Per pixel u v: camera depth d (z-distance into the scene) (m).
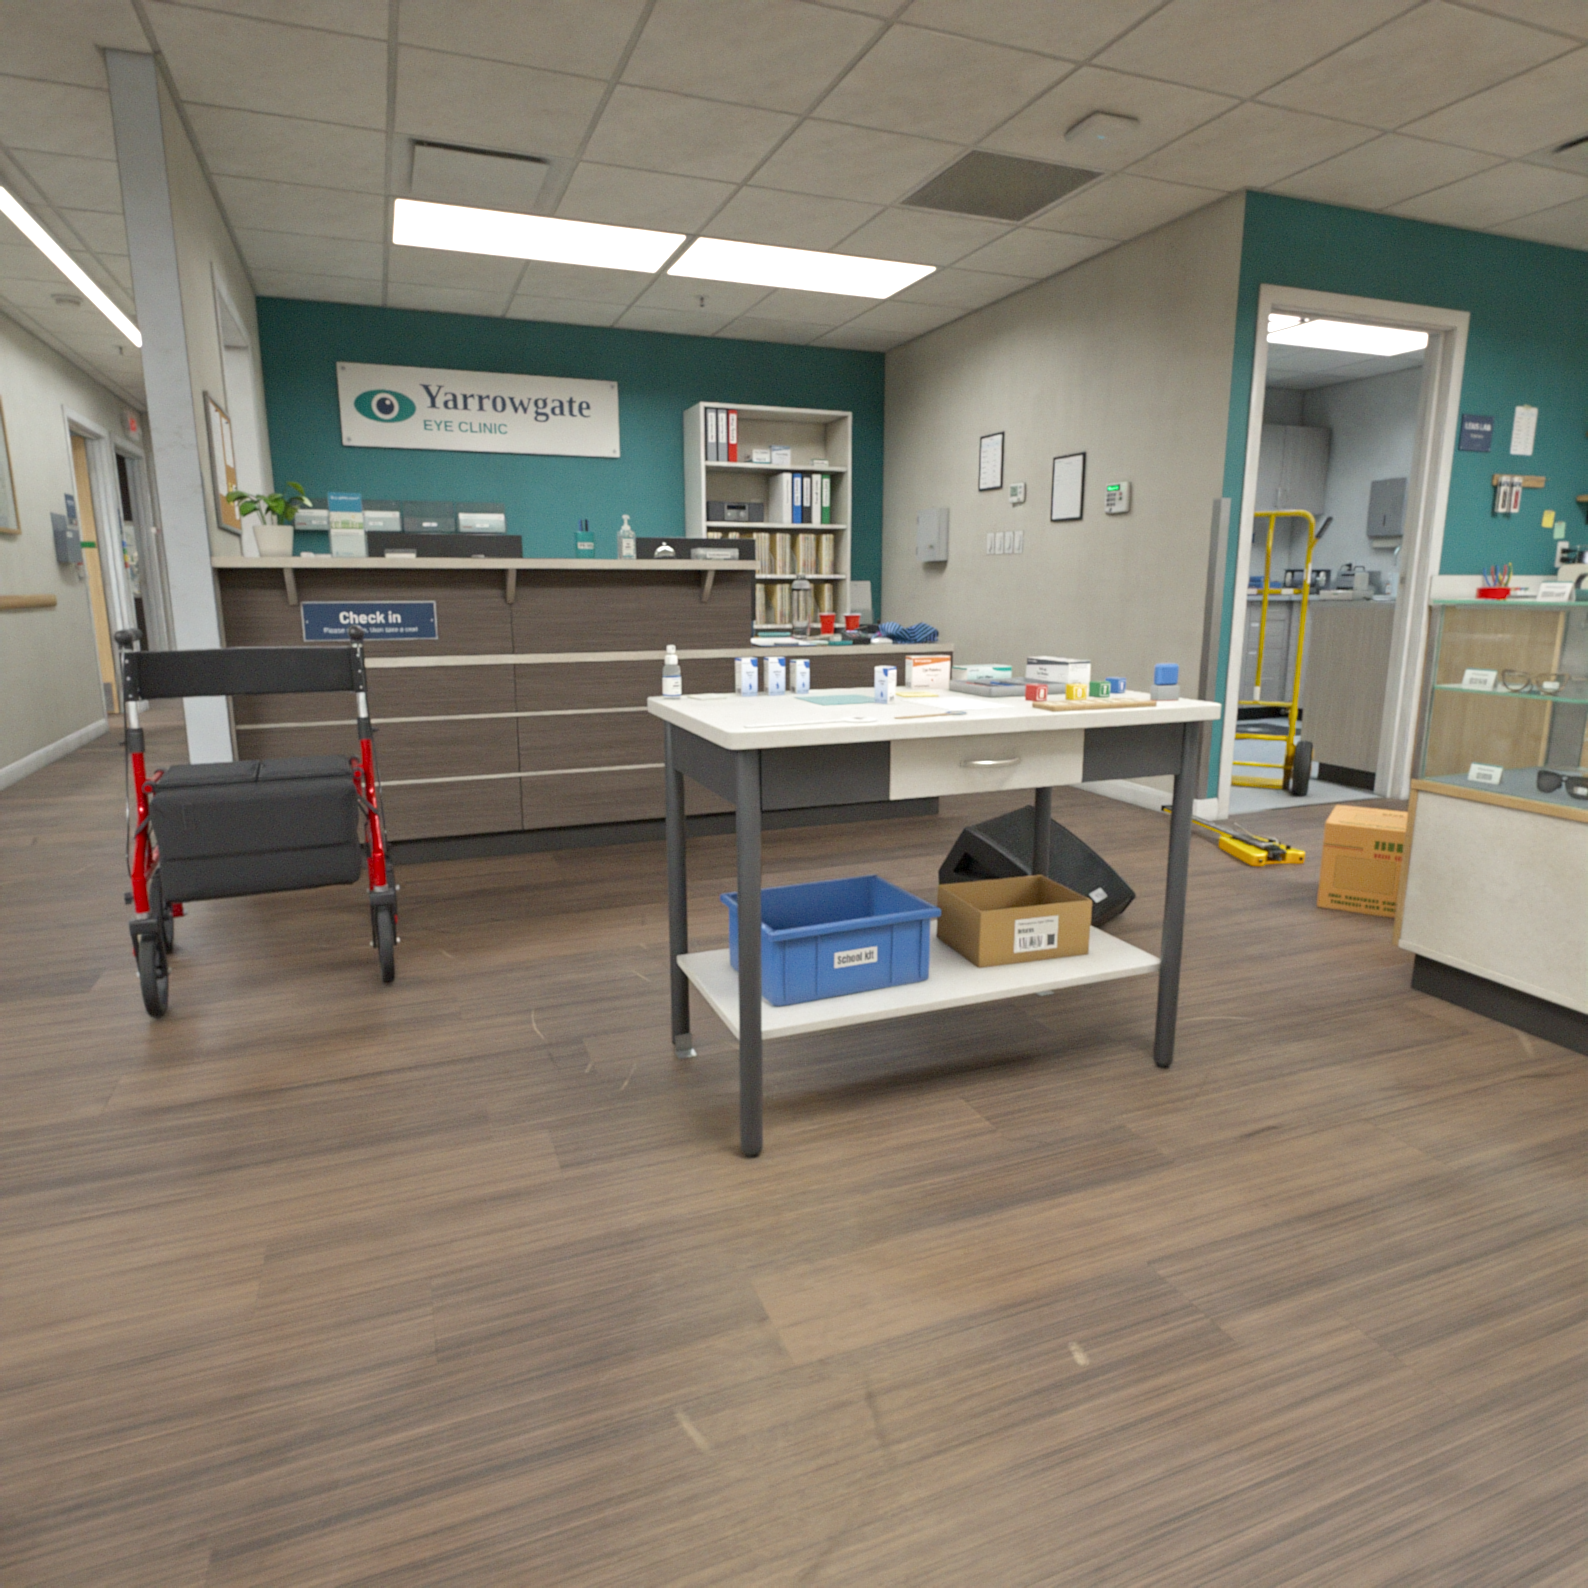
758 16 2.685
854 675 4.169
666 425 6.155
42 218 4.164
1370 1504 1.123
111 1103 1.992
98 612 7.747
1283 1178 1.738
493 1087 2.054
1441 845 2.437
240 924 3.037
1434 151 3.526
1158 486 4.399
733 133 3.381
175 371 3.026
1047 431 5.083
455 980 2.608
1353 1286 1.471
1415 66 2.946
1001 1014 2.400
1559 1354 1.341
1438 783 2.429
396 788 3.592
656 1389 1.284
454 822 3.687
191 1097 2.015
